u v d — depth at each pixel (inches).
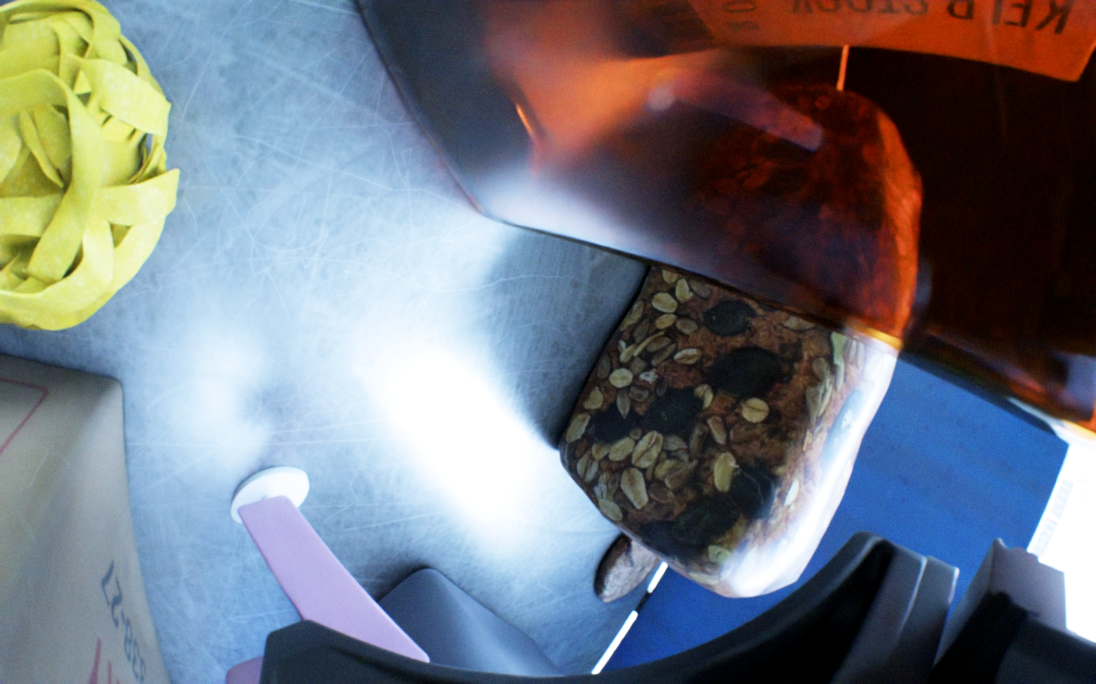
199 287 3.15
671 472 5.41
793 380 4.63
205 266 3.13
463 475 6.34
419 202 4.41
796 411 4.48
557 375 6.91
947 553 7.39
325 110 3.38
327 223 3.83
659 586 15.36
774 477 4.46
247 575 4.35
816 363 4.46
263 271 3.56
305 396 4.29
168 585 3.54
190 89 2.45
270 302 3.70
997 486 6.54
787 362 4.77
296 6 2.76
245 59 2.68
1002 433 6.73
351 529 5.29
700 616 13.60
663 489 5.36
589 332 7.05
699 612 13.69
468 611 5.94
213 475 3.75
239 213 3.20
